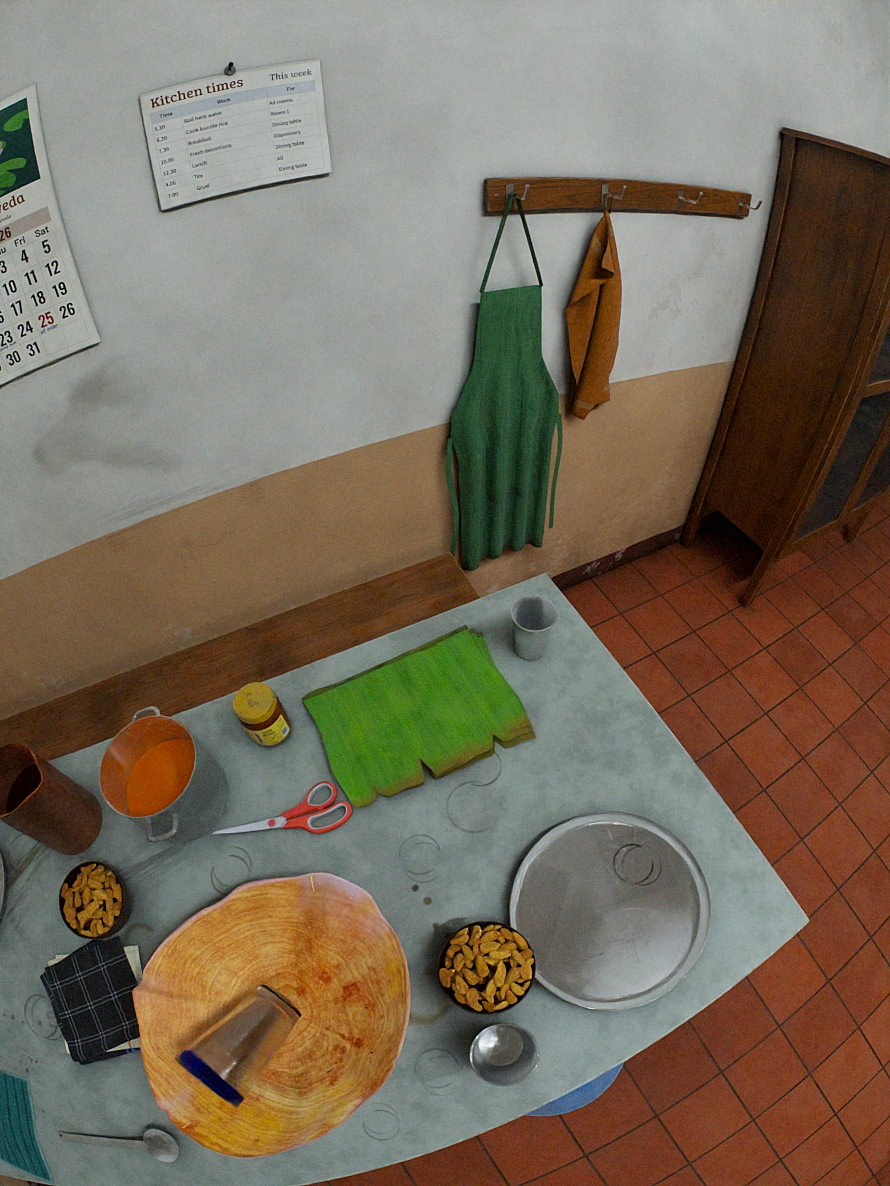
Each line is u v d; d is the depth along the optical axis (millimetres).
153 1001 456
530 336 1130
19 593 984
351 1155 394
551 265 1050
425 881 649
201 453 1007
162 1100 367
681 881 626
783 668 1696
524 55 681
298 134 664
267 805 723
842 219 958
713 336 1406
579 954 573
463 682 853
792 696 1618
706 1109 814
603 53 709
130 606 1168
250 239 768
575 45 685
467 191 861
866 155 768
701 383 1530
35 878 609
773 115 905
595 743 779
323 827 691
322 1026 500
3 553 906
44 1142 297
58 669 1174
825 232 1025
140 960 551
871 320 1023
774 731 1537
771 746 1502
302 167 708
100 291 701
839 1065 802
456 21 596
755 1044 915
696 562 2060
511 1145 812
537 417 1316
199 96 547
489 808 718
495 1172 758
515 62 689
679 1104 839
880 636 1757
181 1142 373
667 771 740
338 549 1362
